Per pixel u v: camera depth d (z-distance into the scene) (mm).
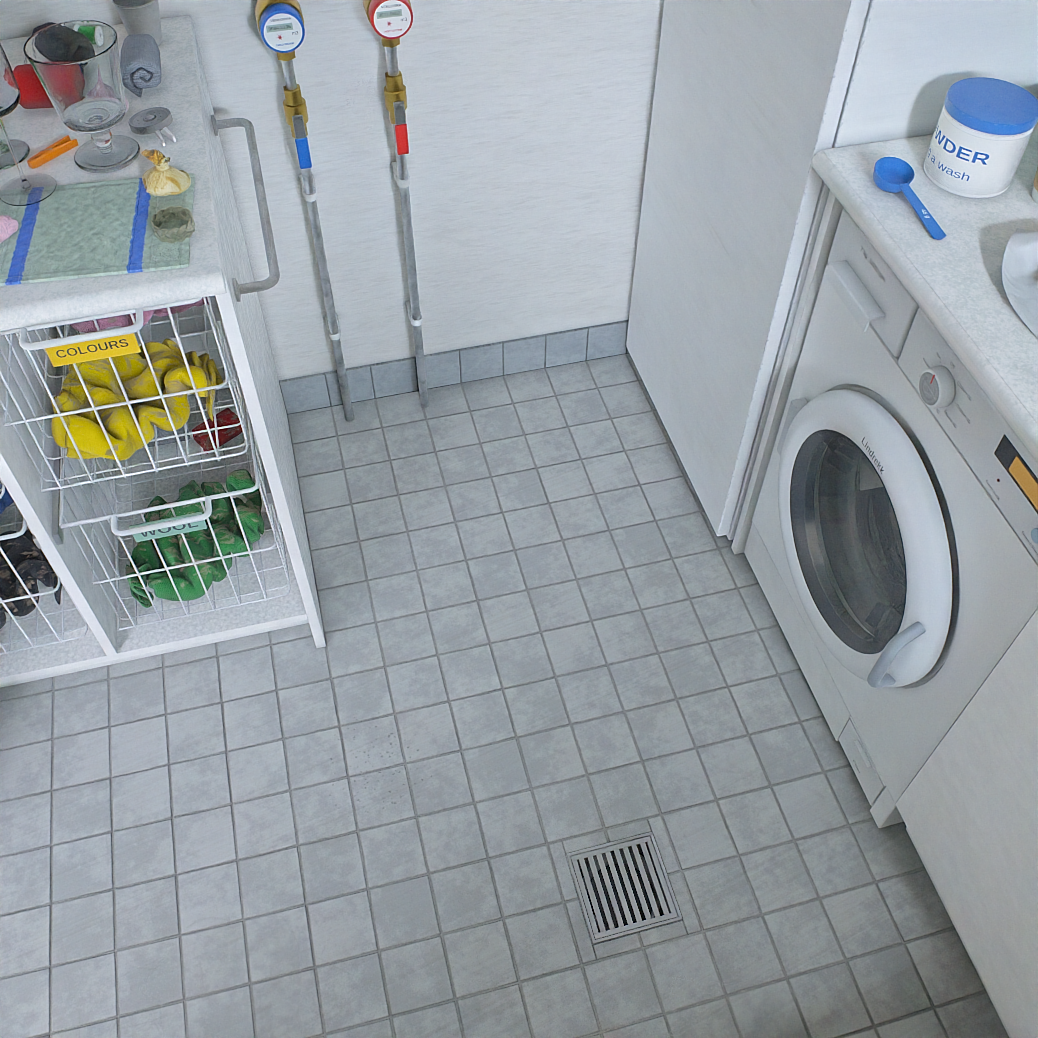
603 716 1846
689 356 1993
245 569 1895
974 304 1171
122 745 1803
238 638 1940
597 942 1598
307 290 2066
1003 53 1322
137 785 1757
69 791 1749
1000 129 1222
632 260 2223
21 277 1188
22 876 1657
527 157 1959
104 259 1208
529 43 1782
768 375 1704
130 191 1293
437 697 1866
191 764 1782
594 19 1778
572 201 2064
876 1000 1547
